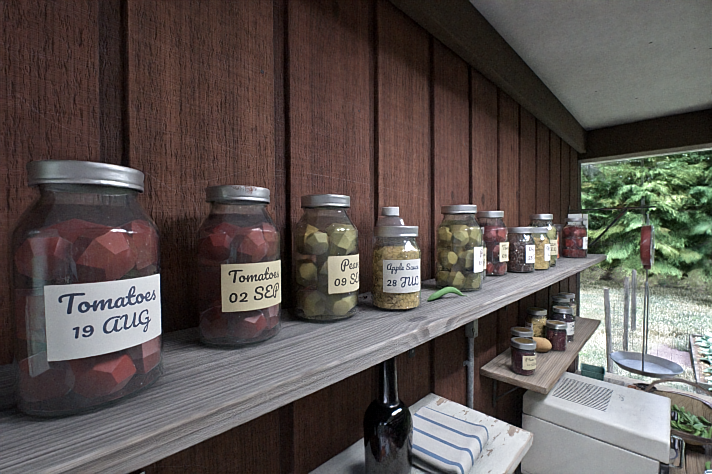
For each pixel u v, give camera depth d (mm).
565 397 1138
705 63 1183
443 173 866
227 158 451
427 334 417
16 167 304
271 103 498
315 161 561
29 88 309
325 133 576
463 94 942
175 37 401
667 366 1650
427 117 808
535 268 965
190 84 415
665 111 1682
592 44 1071
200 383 261
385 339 366
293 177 529
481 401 1063
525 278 812
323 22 568
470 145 991
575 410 1055
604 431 990
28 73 308
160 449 201
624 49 1099
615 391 1173
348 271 439
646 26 970
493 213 848
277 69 517
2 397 236
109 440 188
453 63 898
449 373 907
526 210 1355
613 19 940
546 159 1559
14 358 210
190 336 380
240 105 463
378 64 674
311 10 549
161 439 201
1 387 251
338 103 597
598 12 910
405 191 748
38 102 314
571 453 1056
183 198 411
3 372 279
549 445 1103
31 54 309
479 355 1045
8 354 301
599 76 1299
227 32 448
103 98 359
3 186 298
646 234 1575
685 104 1583
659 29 984
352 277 446
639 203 15840
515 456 588
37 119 313
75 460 172
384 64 688
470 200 996
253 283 341
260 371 284
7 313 301
